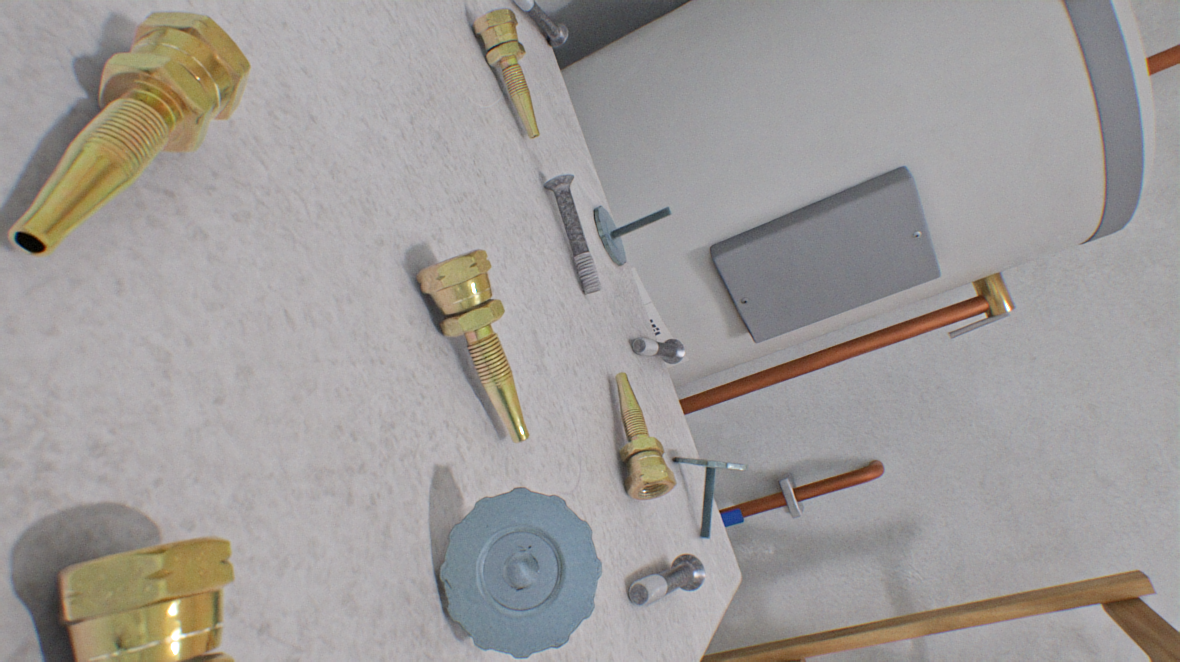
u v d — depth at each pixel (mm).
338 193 197
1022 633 1081
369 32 250
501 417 224
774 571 1205
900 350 1151
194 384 133
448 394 211
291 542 140
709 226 766
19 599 96
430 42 298
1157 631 782
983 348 1111
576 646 225
